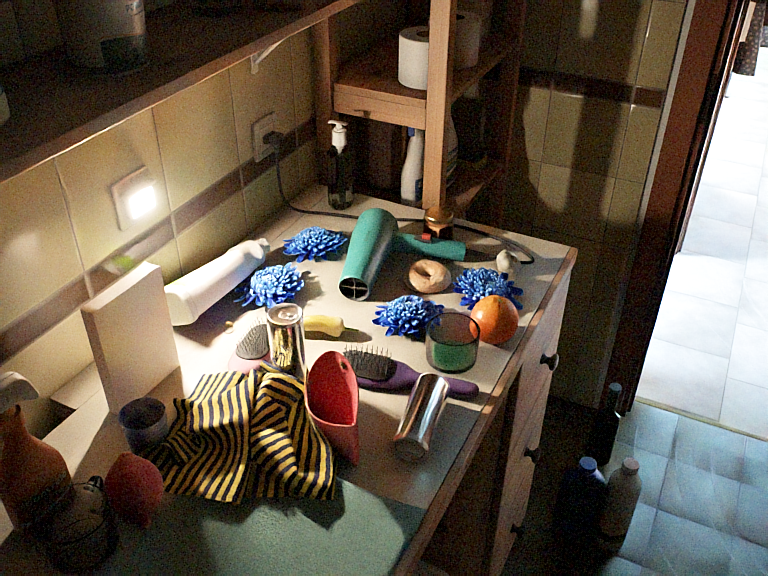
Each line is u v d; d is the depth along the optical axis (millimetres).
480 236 1492
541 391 1556
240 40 975
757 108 4418
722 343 2628
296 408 1050
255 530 918
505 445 1370
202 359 1184
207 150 1304
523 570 1888
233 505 949
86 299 1133
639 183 1901
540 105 1910
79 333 1139
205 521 928
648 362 2544
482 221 2176
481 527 1511
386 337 1232
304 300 1314
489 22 1761
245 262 1308
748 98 4549
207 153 1307
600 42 1760
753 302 2828
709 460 2188
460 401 1110
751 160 3838
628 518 1857
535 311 1293
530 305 1306
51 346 1093
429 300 1316
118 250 1171
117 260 1172
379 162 1786
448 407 1100
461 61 1603
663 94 1758
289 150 1553
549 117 1916
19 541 906
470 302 1283
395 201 1788
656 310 2113
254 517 934
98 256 1132
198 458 1011
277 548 898
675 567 1896
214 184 1352
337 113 1603
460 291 1299
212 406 1034
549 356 1523
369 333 1240
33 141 718
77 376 1149
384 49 1720
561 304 1478
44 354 1085
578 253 2088
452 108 2028
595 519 1916
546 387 1613
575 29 1770
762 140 4044
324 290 1339
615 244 2021
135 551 889
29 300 1033
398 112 1513
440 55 1398
